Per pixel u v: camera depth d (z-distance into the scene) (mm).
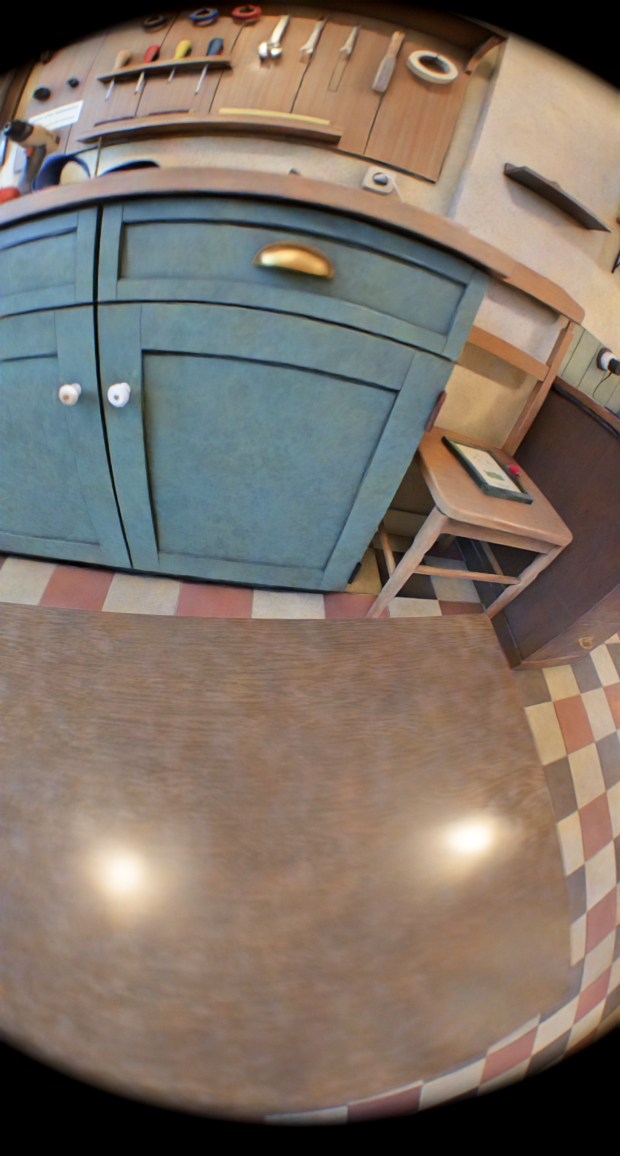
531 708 805
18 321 292
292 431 506
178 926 134
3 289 247
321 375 435
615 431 538
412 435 503
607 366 633
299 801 230
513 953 112
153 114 186
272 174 196
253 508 628
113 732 232
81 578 794
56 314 304
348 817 226
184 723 255
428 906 168
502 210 371
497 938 132
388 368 418
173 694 270
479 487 625
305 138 304
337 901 171
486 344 612
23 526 622
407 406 464
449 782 256
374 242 279
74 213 196
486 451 762
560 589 735
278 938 141
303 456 543
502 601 831
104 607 759
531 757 280
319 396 461
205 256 292
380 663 336
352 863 197
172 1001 75
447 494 570
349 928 153
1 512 582
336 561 743
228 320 360
